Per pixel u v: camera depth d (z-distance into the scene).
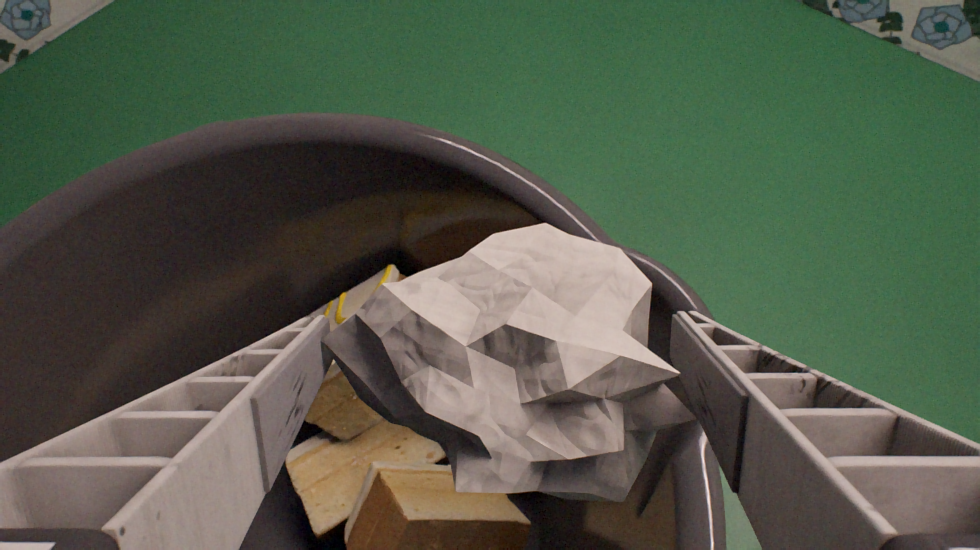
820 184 0.583
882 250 0.548
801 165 0.593
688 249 0.552
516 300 0.111
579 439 0.115
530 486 0.122
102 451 0.091
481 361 0.114
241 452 0.096
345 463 0.406
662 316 0.274
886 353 0.504
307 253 0.384
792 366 0.105
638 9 0.699
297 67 0.667
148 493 0.072
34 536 0.065
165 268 0.348
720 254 0.549
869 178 0.585
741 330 0.515
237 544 0.094
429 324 0.114
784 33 0.677
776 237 0.557
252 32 0.693
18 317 0.298
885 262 0.543
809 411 0.088
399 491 0.361
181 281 0.360
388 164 0.321
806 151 0.601
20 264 0.289
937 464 0.074
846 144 0.604
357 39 0.685
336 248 0.382
